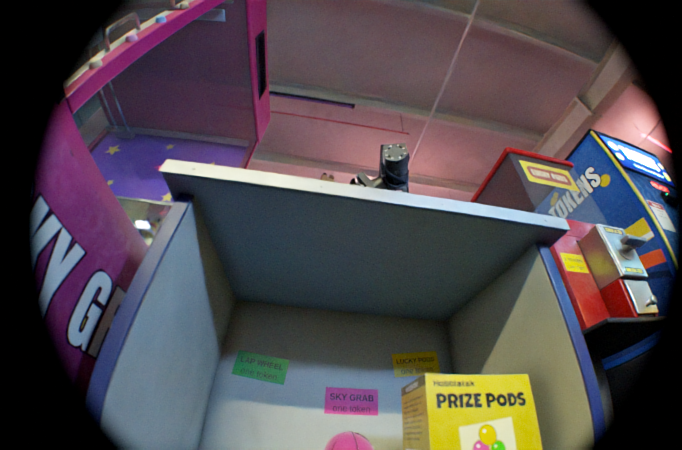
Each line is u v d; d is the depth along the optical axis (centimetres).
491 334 59.8
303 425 60.8
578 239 68.0
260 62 111.1
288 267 61.3
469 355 67.1
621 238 60.1
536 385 44.2
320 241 53.1
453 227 48.3
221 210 47.2
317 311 78.3
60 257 32.8
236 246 55.7
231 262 60.7
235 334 70.8
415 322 80.9
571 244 66.3
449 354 76.5
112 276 44.9
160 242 38.1
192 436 50.8
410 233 50.1
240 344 69.5
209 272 54.8
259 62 109.8
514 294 54.5
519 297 52.8
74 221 35.1
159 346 37.7
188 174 41.2
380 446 60.4
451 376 41.8
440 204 46.0
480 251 53.7
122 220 46.4
